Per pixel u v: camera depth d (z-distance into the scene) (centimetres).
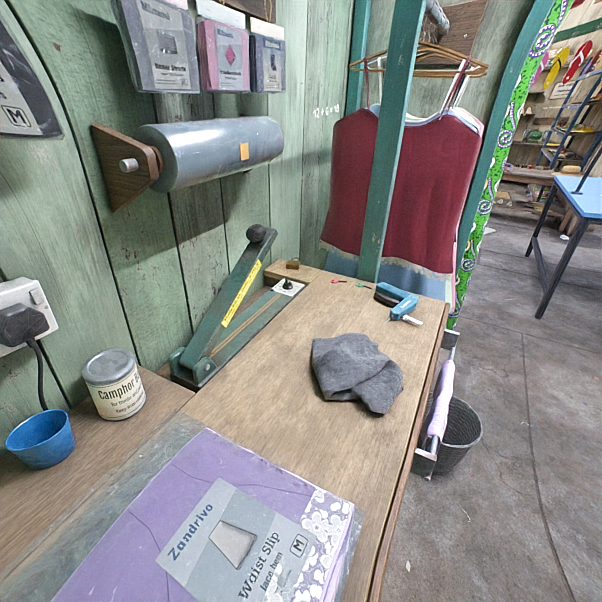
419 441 134.7
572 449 154.7
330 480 50.8
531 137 588.1
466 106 119.8
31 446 52.0
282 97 94.4
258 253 76.6
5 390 50.5
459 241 137.8
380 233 96.3
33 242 48.2
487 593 111.1
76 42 48.0
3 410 51.2
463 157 91.6
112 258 60.5
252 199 94.5
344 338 73.1
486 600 109.9
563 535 126.7
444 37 112.1
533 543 123.0
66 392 58.8
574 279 302.1
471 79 115.8
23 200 46.0
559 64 342.2
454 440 148.0
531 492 136.8
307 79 103.8
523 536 124.1
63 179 49.5
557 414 170.9
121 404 56.8
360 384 63.6
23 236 47.0
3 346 45.4
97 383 53.2
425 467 60.9
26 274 48.5
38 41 45.1
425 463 60.4
